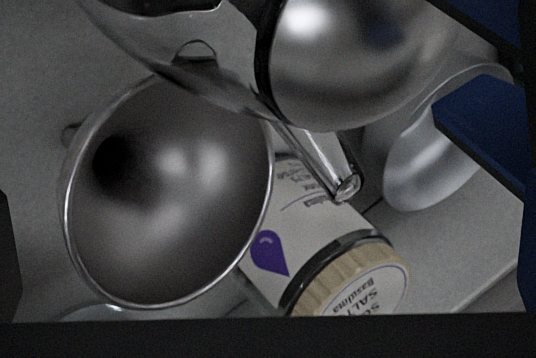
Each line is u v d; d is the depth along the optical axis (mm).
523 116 242
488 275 645
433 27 271
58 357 66
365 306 547
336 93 274
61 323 70
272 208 552
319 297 516
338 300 522
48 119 461
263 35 264
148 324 70
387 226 687
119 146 455
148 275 433
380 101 282
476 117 247
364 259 523
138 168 452
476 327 68
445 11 219
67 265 534
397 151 659
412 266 662
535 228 130
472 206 683
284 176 568
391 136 575
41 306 541
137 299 413
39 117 456
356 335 68
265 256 542
